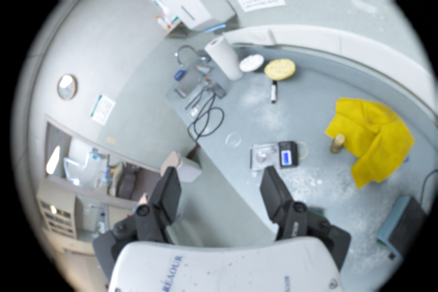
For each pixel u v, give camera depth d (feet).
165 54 3.370
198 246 4.039
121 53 2.518
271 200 0.281
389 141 0.588
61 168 5.934
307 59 1.315
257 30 1.381
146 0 1.850
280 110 1.469
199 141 2.006
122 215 4.825
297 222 0.183
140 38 2.607
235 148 1.595
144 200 3.082
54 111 1.603
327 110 1.134
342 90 1.085
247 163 1.423
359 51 0.597
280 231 0.229
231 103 1.982
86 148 7.858
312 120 1.200
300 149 1.165
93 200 3.872
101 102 2.840
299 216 0.195
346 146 0.893
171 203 0.267
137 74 3.202
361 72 0.777
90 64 2.015
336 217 0.707
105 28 1.705
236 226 3.785
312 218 0.200
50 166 3.194
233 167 1.497
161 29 2.795
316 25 0.812
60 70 1.271
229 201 4.357
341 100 1.020
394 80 0.439
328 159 0.967
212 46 1.624
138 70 3.153
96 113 2.865
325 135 1.064
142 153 4.708
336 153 0.927
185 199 5.456
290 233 0.165
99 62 2.197
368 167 0.631
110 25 1.752
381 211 0.438
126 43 2.436
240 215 3.911
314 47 1.042
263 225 3.373
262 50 1.832
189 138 5.737
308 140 1.151
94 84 2.420
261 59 1.661
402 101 0.428
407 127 0.431
